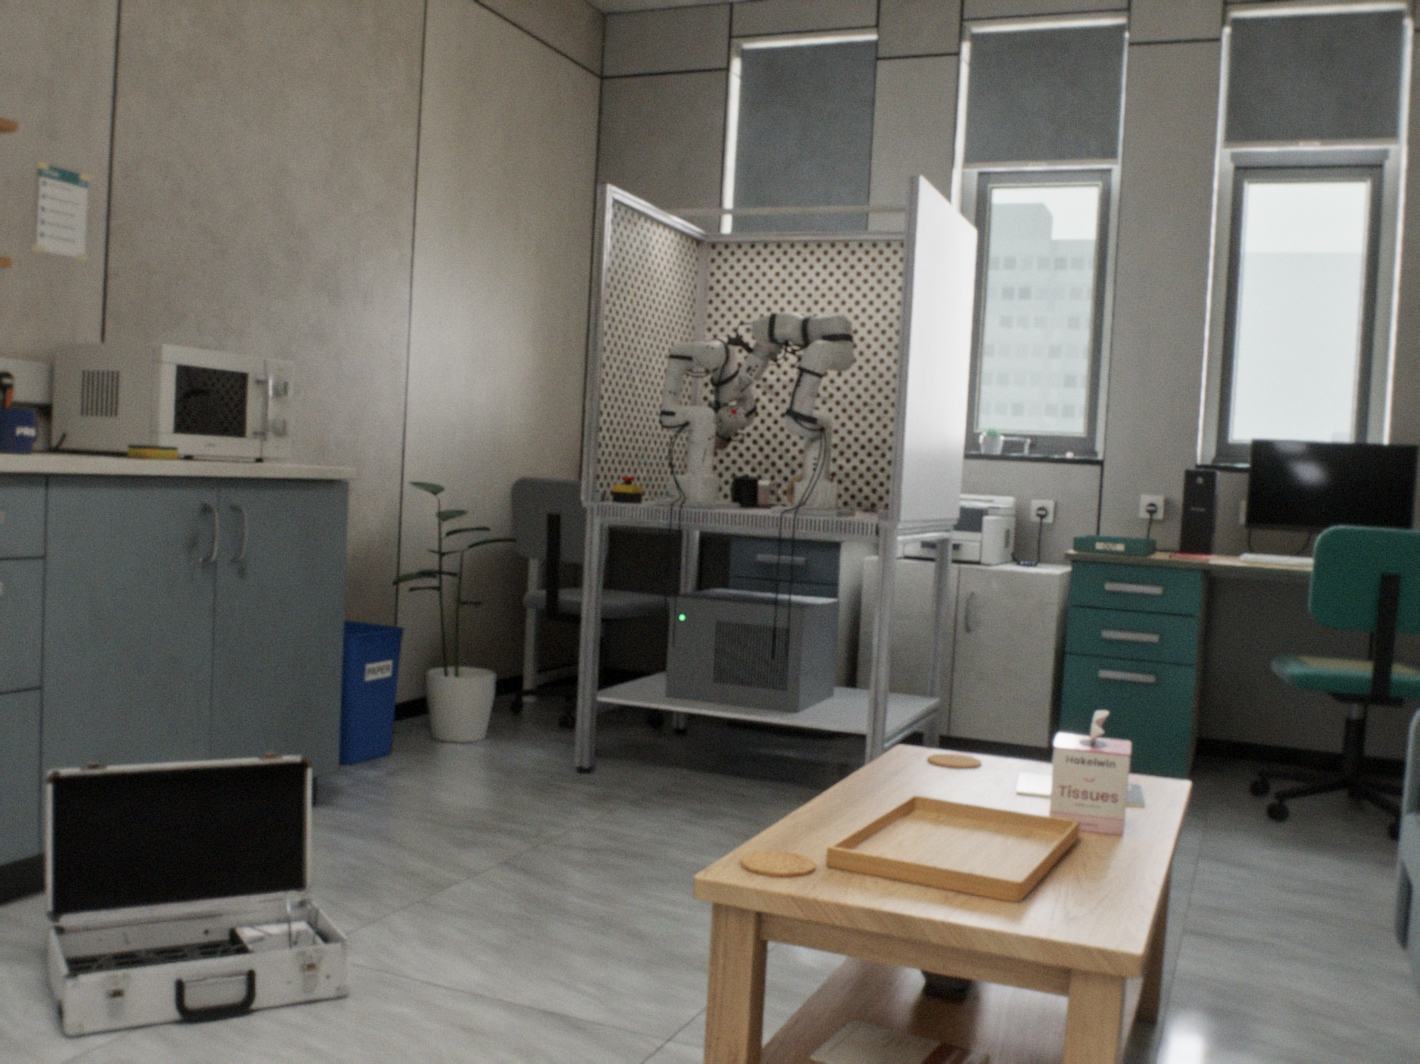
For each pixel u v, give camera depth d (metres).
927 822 2.002
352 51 4.240
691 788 3.970
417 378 4.703
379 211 4.434
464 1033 2.175
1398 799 4.280
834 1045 1.866
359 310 4.378
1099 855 1.878
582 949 2.592
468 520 5.068
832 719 3.932
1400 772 4.617
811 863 1.750
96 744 2.748
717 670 4.094
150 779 2.376
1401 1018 2.420
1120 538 4.712
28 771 2.593
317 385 4.212
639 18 5.692
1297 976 2.624
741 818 3.655
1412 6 4.559
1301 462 4.567
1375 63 4.663
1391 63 4.642
